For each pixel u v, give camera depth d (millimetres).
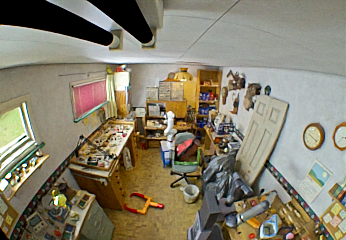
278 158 1279
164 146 2750
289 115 1189
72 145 1425
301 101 1015
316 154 738
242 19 251
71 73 1426
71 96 1453
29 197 417
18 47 200
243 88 2284
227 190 1344
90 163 1357
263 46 476
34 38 210
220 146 2339
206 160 2337
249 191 677
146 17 179
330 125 632
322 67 522
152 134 3473
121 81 2792
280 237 541
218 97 3503
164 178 2420
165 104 3740
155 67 3457
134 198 1836
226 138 2422
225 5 198
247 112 2139
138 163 2797
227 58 1216
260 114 1678
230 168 1733
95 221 818
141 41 189
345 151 415
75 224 562
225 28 340
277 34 288
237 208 1062
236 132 2502
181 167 2145
